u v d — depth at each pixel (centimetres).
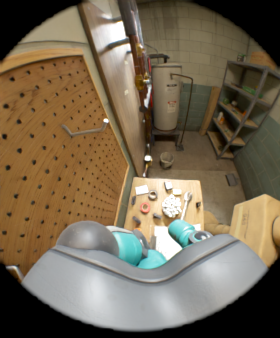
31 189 7.2
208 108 145.1
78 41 8.8
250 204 27.4
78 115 14.9
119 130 40.6
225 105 113.5
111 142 29.4
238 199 100.4
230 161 144.8
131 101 48.8
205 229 71.7
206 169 148.6
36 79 5.2
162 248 36.8
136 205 54.8
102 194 24.9
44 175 9.3
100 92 23.3
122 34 22.0
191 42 61.7
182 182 58.2
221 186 123.3
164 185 59.5
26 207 6.0
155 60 103.3
